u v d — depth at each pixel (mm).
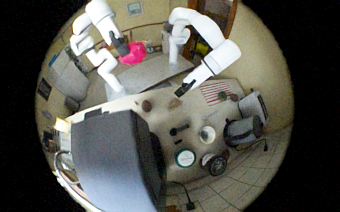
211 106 468
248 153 257
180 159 298
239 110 446
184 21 305
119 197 55
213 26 127
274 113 175
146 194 64
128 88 714
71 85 1038
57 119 263
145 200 58
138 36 1786
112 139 96
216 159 246
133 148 93
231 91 507
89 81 1822
